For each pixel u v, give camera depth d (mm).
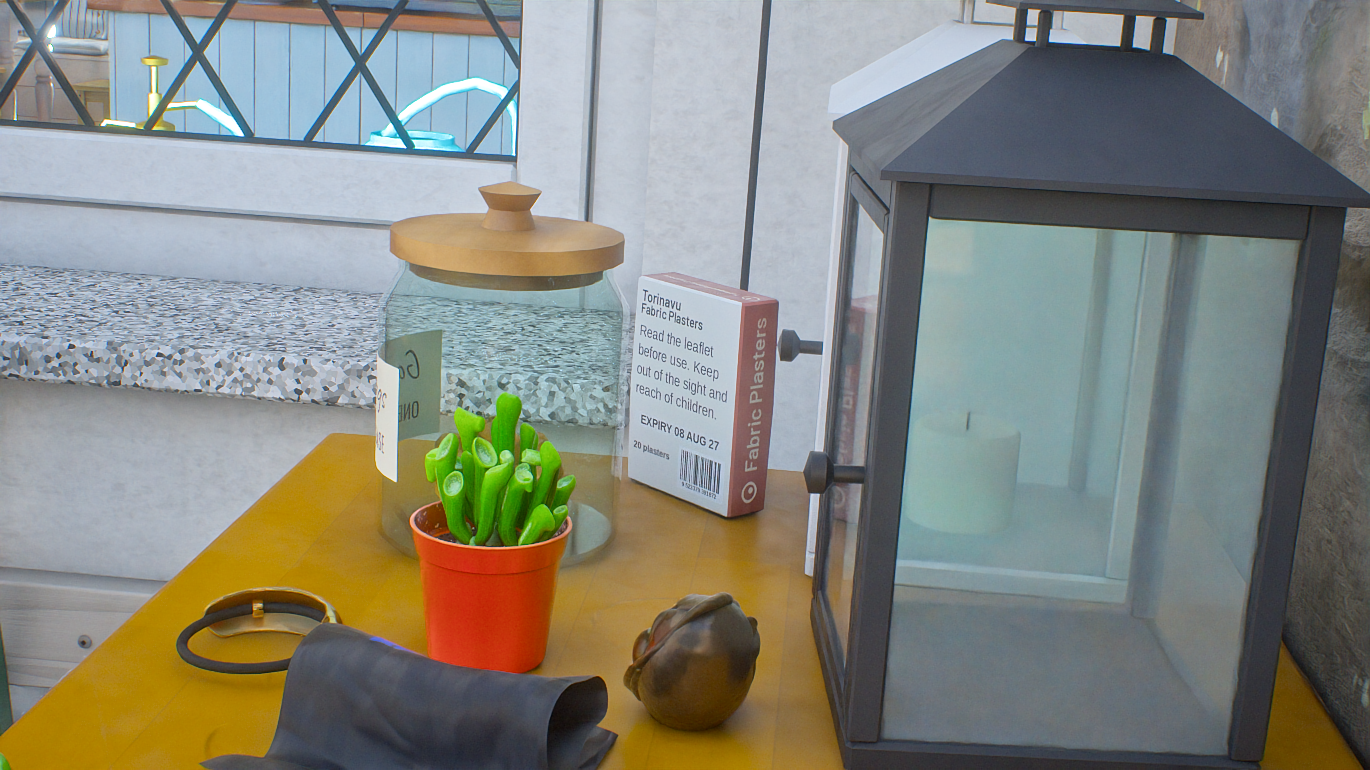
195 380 1186
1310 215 544
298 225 1402
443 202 1375
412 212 1379
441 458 640
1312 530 725
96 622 1246
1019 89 560
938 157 537
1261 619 575
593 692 589
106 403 1238
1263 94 868
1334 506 697
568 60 1340
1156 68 571
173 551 1260
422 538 636
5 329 1206
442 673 559
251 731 592
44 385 1239
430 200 1375
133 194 1396
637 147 1363
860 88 730
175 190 1392
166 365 1185
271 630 674
